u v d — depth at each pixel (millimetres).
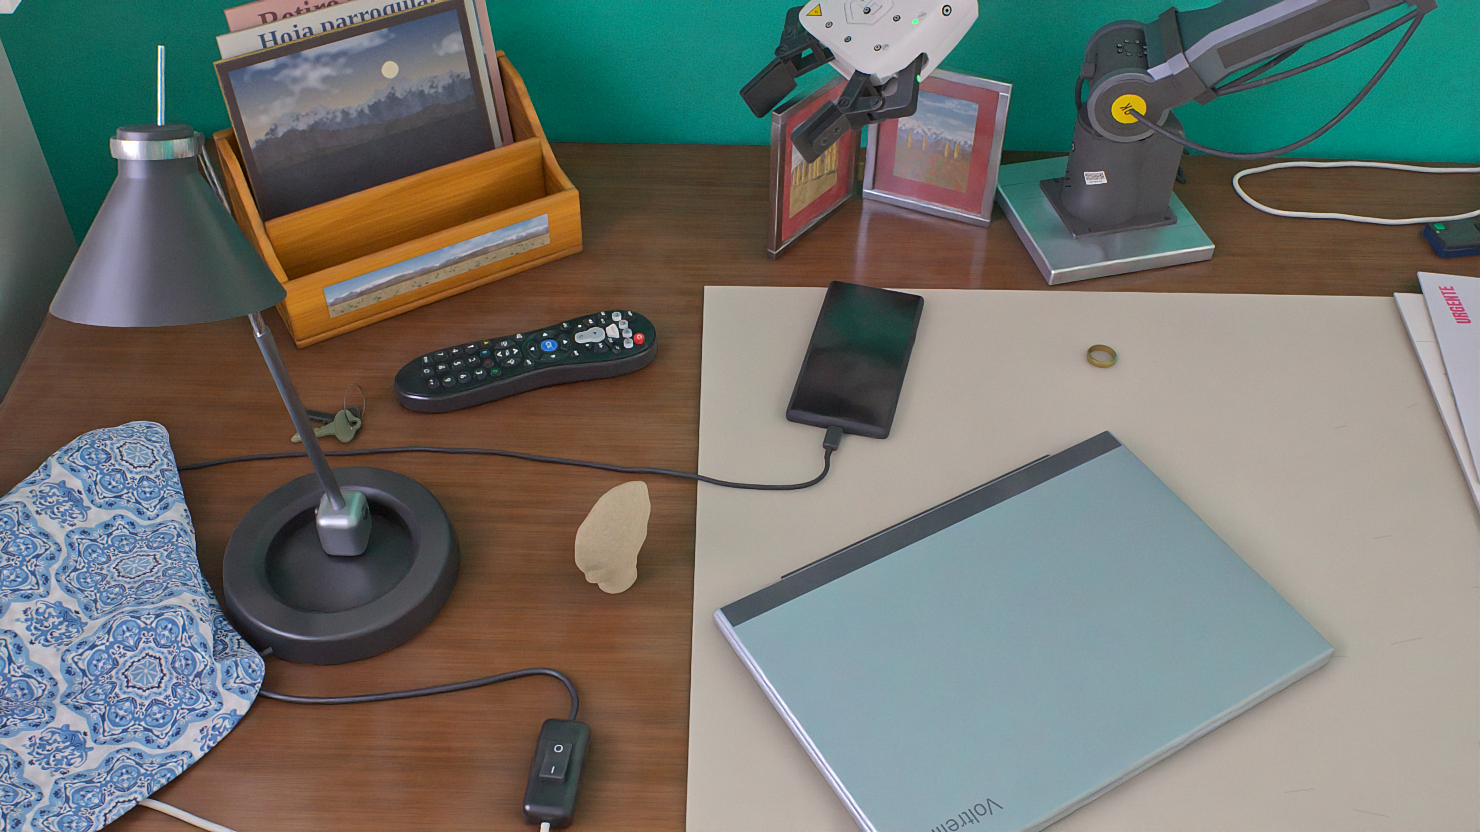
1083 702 887
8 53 1291
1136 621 931
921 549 970
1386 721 899
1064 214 1226
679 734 891
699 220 1245
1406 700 910
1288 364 1126
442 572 946
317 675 916
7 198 1302
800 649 912
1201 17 1116
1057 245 1203
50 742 867
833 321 1135
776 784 864
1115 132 1142
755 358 1122
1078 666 906
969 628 925
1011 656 911
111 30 1275
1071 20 1259
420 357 1091
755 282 1189
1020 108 1324
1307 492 1032
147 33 1277
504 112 1227
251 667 893
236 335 1137
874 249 1221
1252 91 1307
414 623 931
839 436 1053
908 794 842
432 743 883
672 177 1288
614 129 1346
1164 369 1120
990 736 870
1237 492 1032
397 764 873
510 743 884
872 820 830
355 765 872
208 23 1270
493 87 1212
